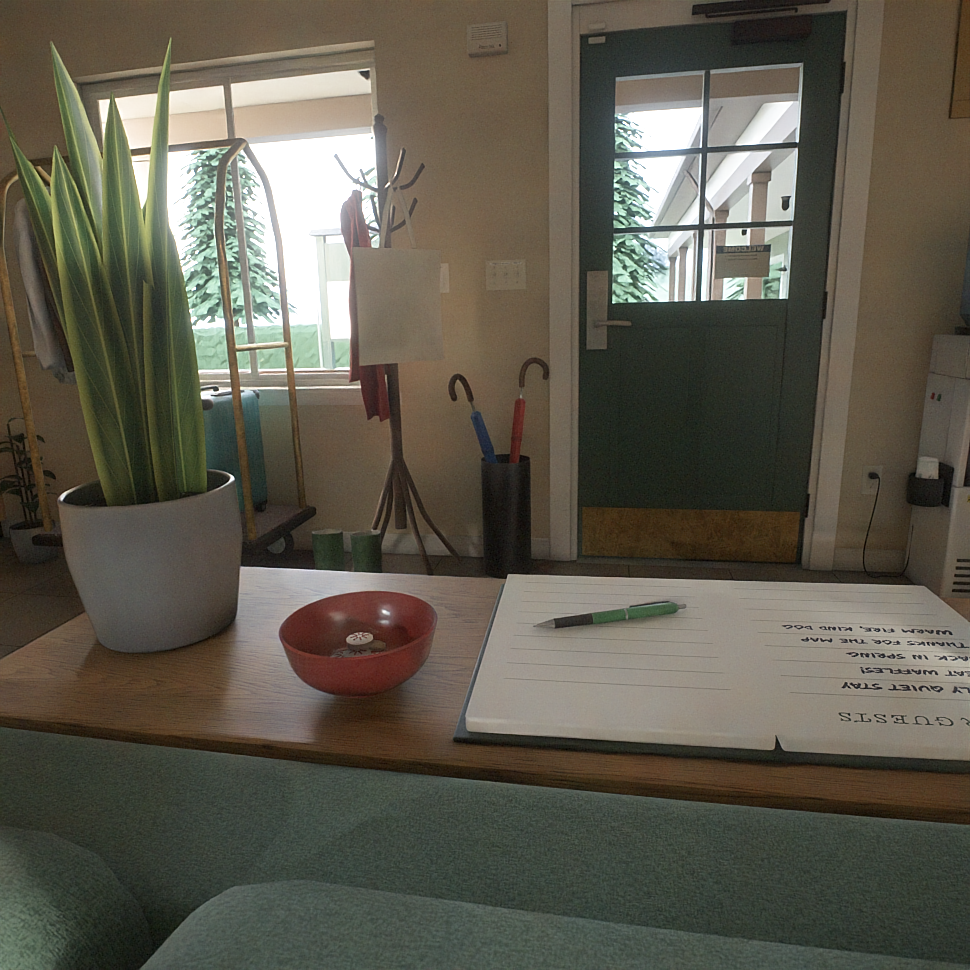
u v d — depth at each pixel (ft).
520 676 1.621
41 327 8.205
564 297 8.708
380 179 7.816
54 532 8.860
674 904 0.920
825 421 8.475
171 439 1.932
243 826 1.089
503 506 8.709
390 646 1.817
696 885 0.951
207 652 1.895
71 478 10.863
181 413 2.015
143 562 1.782
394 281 7.792
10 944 0.750
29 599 8.665
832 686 1.533
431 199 8.778
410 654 1.566
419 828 1.077
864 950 0.840
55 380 10.482
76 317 1.672
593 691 1.546
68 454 10.764
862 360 8.279
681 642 1.766
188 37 8.850
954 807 1.219
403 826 1.082
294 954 0.703
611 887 0.953
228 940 0.729
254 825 1.091
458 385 9.305
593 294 8.639
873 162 7.748
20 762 1.261
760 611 1.936
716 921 0.891
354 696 1.578
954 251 7.808
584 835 1.052
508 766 1.378
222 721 1.558
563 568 9.285
